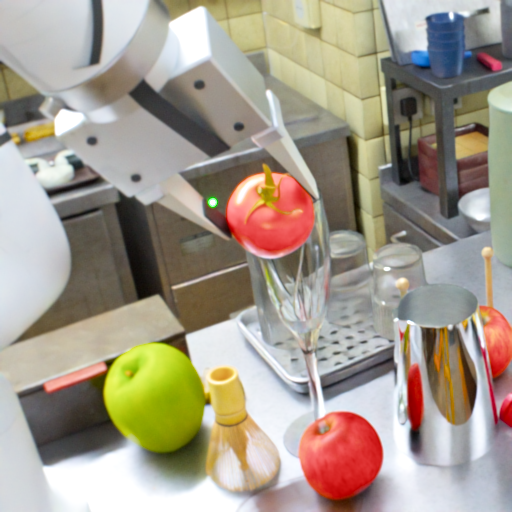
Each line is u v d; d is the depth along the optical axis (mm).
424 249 2012
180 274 1988
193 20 464
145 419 774
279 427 850
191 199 559
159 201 537
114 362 849
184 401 792
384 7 1910
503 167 1031
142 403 771
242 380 919
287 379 887
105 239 1847
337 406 875
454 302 809
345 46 2011
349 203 2171
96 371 825
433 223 1935
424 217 1964
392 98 2022
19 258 581
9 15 370
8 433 568
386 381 907
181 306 2013
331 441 732
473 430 785
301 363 929
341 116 2150
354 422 748
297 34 2240
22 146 1914
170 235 1939
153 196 526
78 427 849
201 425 857
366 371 923
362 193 2175
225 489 777
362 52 1976
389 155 2121
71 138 464
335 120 2086
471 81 1832
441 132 1846
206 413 873
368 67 1999
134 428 778
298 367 923
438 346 745
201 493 774
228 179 1964
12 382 813
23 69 405
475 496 757
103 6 397
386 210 2130
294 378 880
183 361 812
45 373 824
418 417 777
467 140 2066
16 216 596
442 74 1834
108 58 410
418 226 2022
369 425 760
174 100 463
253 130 497
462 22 1797
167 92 457
